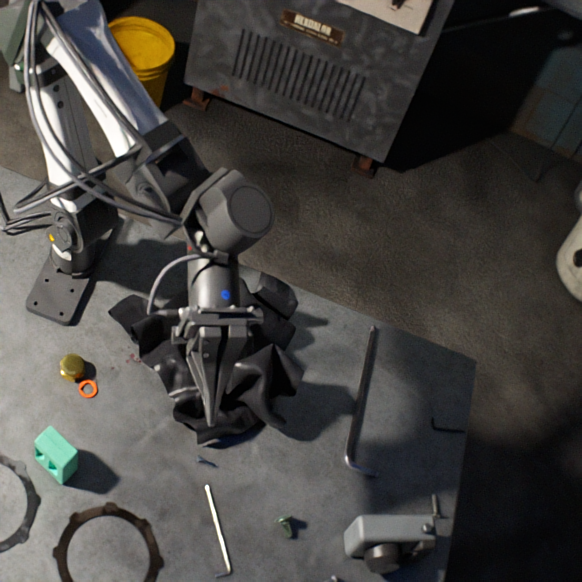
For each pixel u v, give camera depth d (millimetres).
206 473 1014
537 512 2067
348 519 1011
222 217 807
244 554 960
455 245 2580
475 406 2234
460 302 2445
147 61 2677
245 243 815
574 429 2247
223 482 1011
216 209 821
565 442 2215
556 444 2206
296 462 1045
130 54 2665
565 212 2787
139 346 1084
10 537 916
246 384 1049
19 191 1219
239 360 1016
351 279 2416
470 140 2905
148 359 1083
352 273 2431
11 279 1126
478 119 2989
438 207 2666
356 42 2305
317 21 2298
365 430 1091
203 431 1010
